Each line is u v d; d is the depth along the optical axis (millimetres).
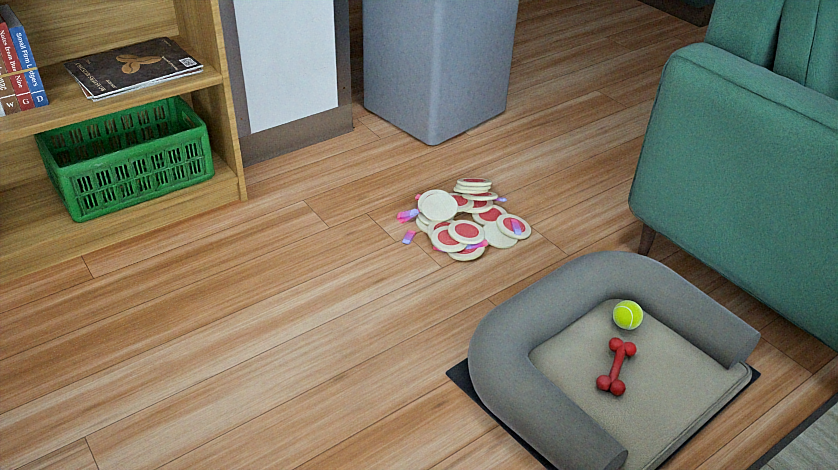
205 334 1682
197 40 1878
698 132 1574
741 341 1553
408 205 2087
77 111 1661
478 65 2260
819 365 1670
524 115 2503
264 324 1712
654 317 1678
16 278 1804
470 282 1846
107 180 1815
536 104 2565
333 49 2181
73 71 1776
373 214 2049
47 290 1775
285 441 1467
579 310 1653
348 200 2096
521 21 3118
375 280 1841
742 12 1531
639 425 1448
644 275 1690
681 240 1727
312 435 1480
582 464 1329
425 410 1537
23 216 1850
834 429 1527
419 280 1846
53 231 1809
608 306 1704
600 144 2374
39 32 1775
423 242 1962
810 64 1496
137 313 1726
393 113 2371
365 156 2275
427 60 2137
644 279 1686
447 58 2138
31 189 1939
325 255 1908
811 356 1691
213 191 2017
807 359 1683
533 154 2315
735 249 1606
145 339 1664
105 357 1619
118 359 1616
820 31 1458
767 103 1433
